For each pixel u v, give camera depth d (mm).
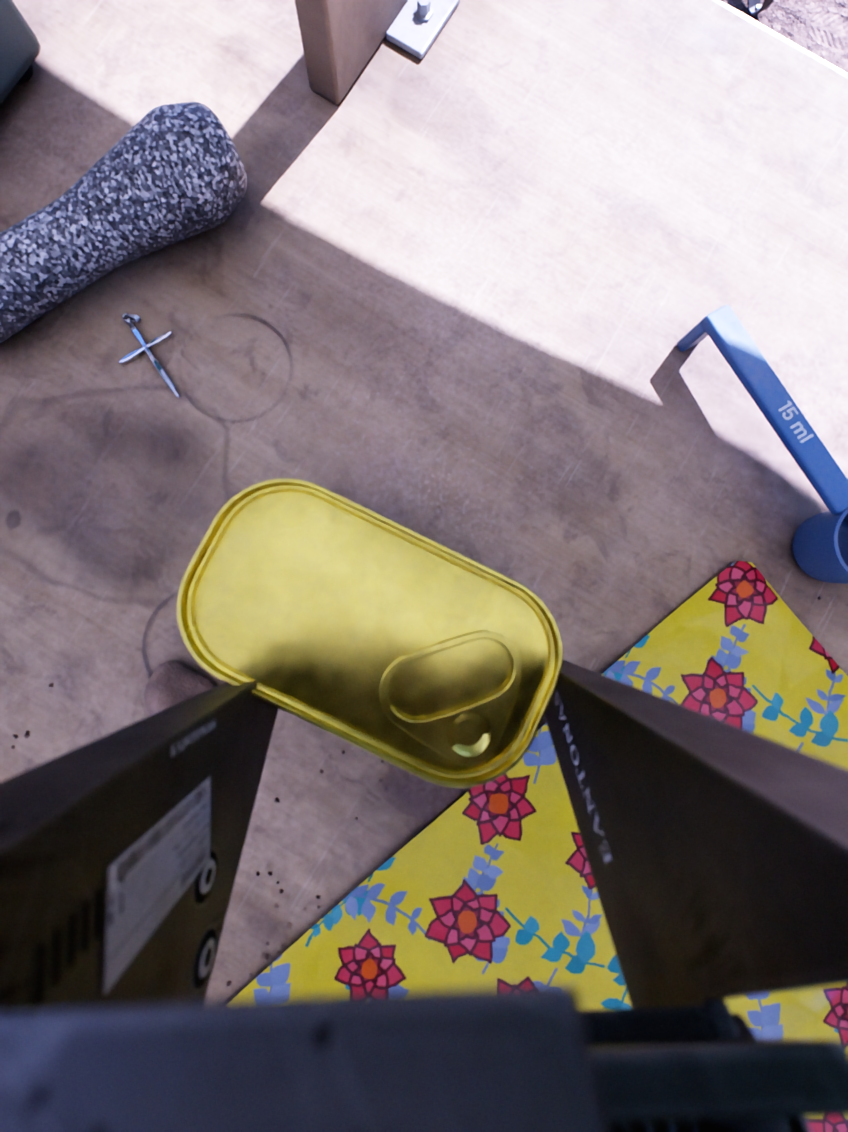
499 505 195
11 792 52
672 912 63
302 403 195
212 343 196
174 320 197
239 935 177
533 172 207
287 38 209
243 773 97
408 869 179
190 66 206
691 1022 55
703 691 189
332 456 194
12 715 181
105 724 182
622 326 203
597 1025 55
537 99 210
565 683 103
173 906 68
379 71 209
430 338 200
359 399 196
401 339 199
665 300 204
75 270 178
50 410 192
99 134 202
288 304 199
